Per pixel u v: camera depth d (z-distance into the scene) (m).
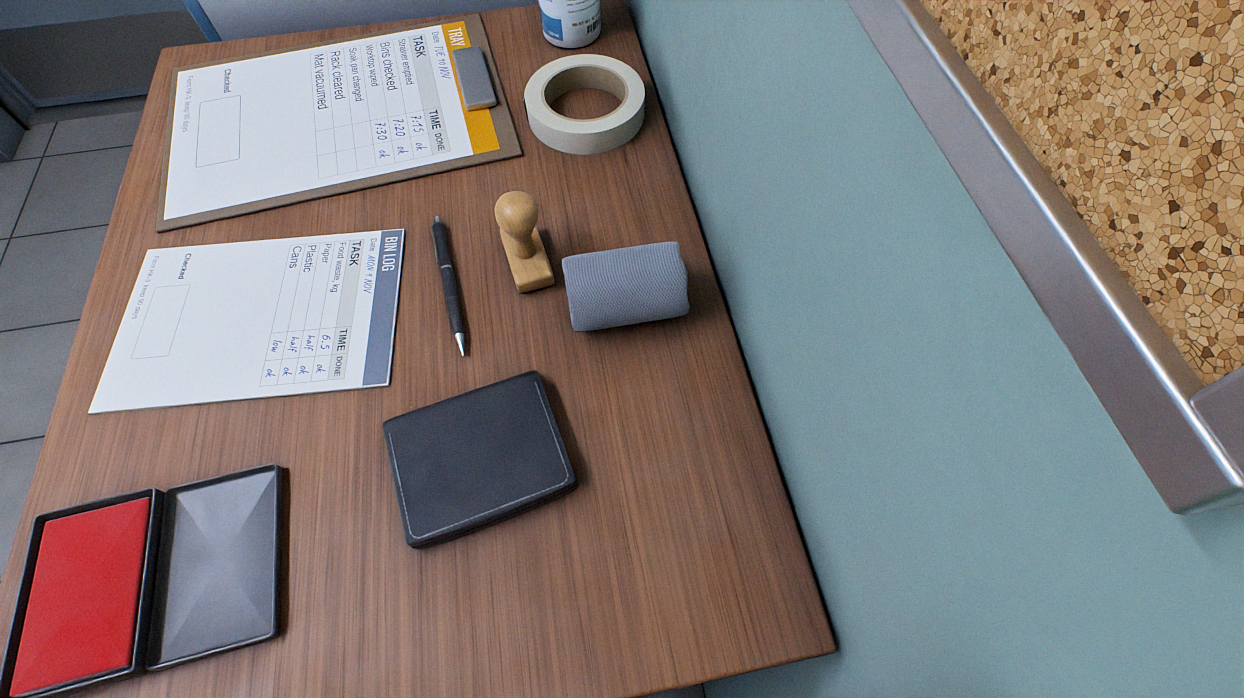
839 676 0.390
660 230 0.536
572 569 0.395
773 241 0.377
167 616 0.379
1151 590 0.154
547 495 0.403
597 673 0.365
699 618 0.380
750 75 0.369
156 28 1.746
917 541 0.265
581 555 0.399
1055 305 0.143
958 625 0.244
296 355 0.471
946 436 0.231
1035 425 0.184
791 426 0.401
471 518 0.393
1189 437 0.116
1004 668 0.219
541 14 0.647
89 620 0.368
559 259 0.521
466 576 0.393
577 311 0.446
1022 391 0.187
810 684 0.455
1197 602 0.142
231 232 0.537
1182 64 0.112
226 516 0.410
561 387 0.460
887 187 0.242
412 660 0.369
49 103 1.867
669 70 0.573
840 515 0.345
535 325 0.488
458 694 0.360
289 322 0.486
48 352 1.454
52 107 1.880
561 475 0.408
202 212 0.543
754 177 0.392
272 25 0.695
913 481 0.260
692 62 0.491
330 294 0.500
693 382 0.462
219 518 0.409
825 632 0.376
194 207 0.545
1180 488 0.120
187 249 0.524
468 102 0.602
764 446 0.436
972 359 0.208
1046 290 0.145
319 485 0.423
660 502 0.417
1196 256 0.116
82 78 1.823
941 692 0.266
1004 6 0.151
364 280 0.507
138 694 0.361
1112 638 0.169
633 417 0.448
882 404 0.275
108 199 1.697
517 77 0.640
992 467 0.207
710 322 0.489
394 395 0.457
